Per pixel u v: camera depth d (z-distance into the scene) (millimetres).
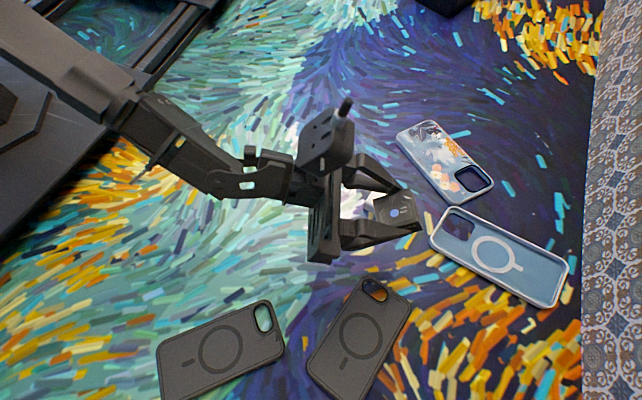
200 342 429
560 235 502
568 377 418
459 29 724
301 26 745
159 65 667
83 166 576
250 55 704
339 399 397
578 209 521
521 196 533
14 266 496
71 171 562
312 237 341
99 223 525
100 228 521
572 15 728
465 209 524
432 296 462
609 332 401
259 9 774
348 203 533
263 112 630
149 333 447
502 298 460
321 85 661
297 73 678
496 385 414
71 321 458
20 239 515
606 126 551
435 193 539
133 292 473
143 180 561
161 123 301
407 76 666
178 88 661
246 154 310
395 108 628
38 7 717
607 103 574
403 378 417
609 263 436
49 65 276
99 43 721
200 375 412
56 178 510
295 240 504
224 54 706
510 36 707
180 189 552
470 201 531
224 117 626
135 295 471
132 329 450
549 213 519
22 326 457
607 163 512
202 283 476
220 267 487
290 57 700
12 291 479
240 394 412
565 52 679
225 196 322
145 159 582
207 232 514
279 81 668
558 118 604
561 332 441
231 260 491
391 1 776
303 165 273
